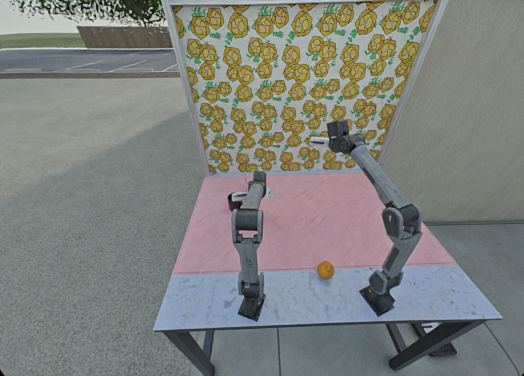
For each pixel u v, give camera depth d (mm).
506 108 1488
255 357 1372
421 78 1350
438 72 1331
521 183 1927
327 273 815
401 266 638
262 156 1400
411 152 1695
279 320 739
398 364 1240
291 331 1483
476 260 1897
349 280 849
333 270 826
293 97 1166
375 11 943
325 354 1378
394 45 1026
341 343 1423
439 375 1296
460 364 1335
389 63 1073
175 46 978
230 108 1194
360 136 686
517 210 2154
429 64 1302
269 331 1486
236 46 1008
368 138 1338
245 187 1344
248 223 557
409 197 2012
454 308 762
